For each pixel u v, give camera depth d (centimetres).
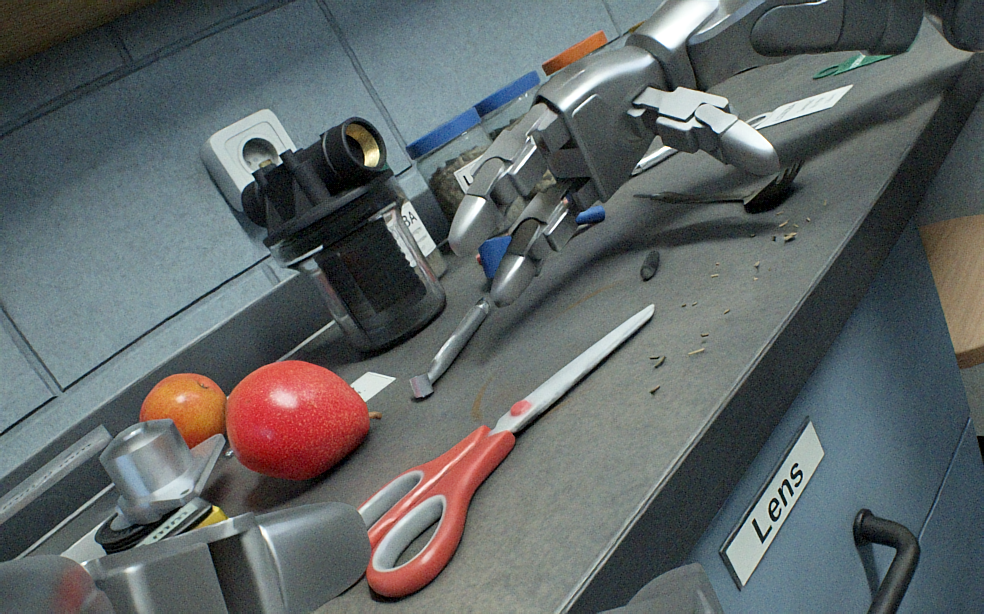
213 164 73.0
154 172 71.8
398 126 89.7
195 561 11.7
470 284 63.3
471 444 31.7
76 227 67.0
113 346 68.7
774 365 28.4
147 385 68.8
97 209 68.3
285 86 80.8
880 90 50.9
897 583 32.3
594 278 46.8
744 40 41.6
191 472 42.6
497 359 42.7
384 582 25.6
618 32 115.9
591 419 30.3
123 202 69.8
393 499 32.2
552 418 32.2
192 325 73.4
